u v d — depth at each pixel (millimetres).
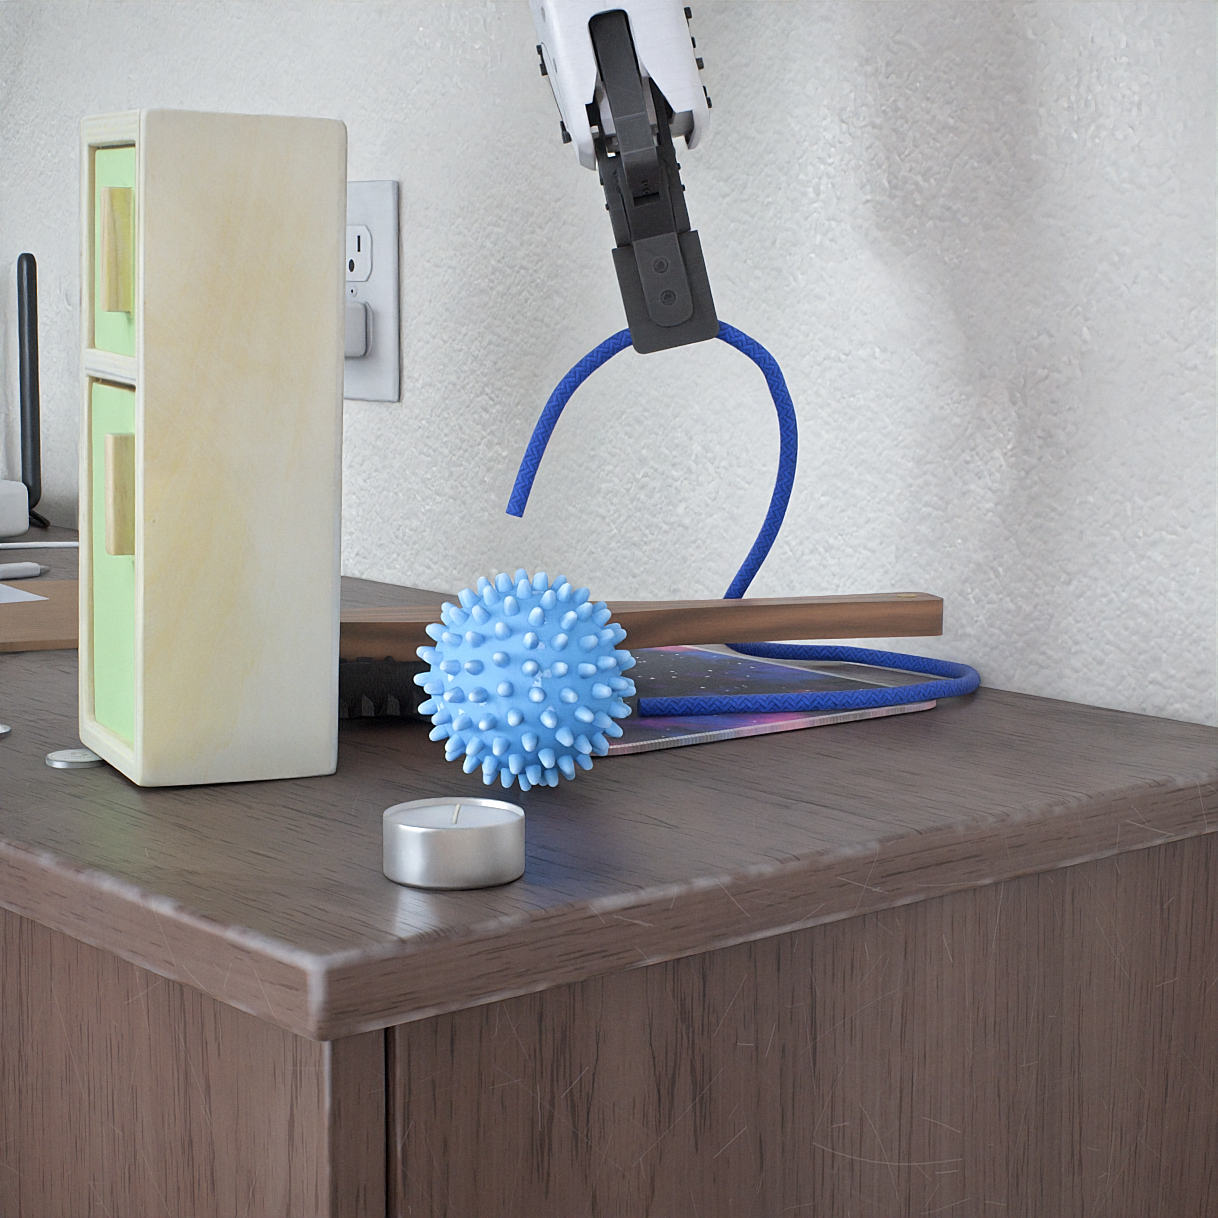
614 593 1155
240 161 748
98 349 795
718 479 1093
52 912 682
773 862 681
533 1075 646
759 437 1071
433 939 605
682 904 657
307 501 773
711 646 1066
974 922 755
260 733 778
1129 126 908
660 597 1130
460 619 754
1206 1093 846
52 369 1554
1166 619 914
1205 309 889
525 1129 646
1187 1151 842
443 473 1249
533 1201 651
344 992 588
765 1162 707
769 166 1052
